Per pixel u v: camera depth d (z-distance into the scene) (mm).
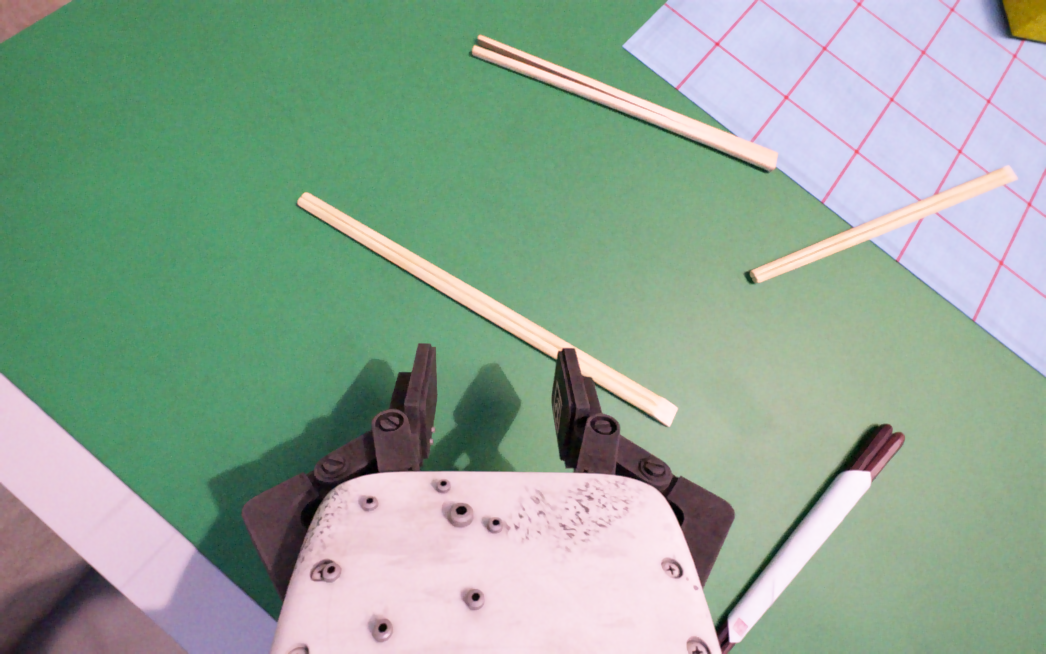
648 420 252
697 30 326
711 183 297
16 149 239
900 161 323
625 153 293
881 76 341
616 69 308
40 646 837
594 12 318
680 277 277
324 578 106
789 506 252
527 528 119
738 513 247
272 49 275
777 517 250
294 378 231
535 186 278
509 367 248
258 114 263
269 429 224
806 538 241
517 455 238
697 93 312
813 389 271
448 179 270
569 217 276
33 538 676
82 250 232
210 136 256
